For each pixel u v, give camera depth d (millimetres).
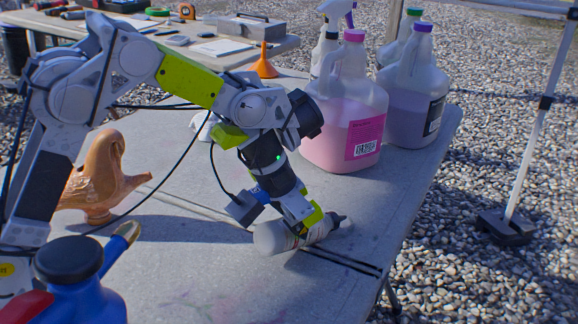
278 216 880
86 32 1953
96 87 485
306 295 704
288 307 680
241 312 665
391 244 831
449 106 1485
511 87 4309
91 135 1118
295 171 1038
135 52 489
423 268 1963
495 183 2674
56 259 344
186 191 933
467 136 3235
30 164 503
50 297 333
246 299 687
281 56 4673
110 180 774
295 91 669
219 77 563
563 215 2422
